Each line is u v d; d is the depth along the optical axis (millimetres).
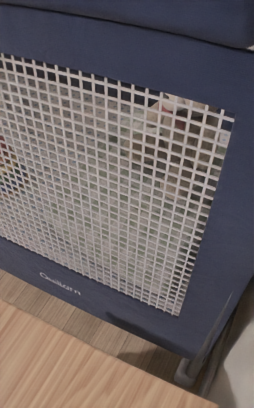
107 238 675
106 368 340
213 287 444
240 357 461
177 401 320
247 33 222
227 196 334
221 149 771
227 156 304
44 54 316
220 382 544
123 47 277
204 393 639
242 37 225
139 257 651
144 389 327
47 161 896
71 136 965
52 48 307
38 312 839
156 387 329
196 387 730
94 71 305
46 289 708
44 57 318
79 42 291
